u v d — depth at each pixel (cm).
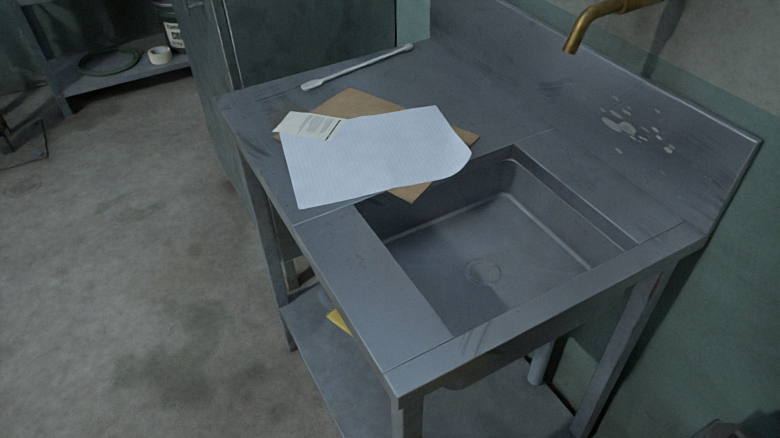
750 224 72.2
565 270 87.0
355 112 100.7
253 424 147.7
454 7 111.2
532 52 95.3
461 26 111.4
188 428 147.2
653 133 78.7
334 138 94.7
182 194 218.6
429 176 86.9
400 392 60.1
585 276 71.7
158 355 164.1
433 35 122.1
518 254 89.7
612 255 81.6
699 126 71.8
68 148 243.3
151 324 172.4
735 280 77.3
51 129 254.7
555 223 91.2
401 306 68.7
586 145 91.6
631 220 79.3
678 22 71.2
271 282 142.0
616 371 101.3
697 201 76.1
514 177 97.0
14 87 278.9
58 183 225.2
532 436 121.2
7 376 159.9
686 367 91.6
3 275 188.8
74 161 236.1
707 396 89.7
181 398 153.7
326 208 82.5
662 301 91.2
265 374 158.7
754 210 71.0
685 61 72.3
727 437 61.6
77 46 281.7
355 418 125.0
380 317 67.6
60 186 223.8
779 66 62.2
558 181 86.6
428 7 123.2
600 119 86.8
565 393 129.4
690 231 77.4
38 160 237.0
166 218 208.4
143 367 161.2
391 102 103.2
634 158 83.4
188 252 195.1
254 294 180.5
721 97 69.6
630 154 83.8
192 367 160.9
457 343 64.6
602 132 87.4
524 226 94.5
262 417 149.1
